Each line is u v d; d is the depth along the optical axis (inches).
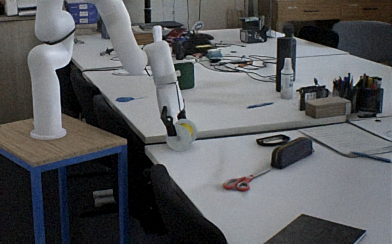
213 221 60.10
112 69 128.42
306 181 68.65
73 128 88.23
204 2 210.31
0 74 185.06
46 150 79.23
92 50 151.19
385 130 84.02
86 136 84.35
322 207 61.66
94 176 151.83
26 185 147.65
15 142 82.90
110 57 141.14
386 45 170.16
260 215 60.80
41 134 84.18
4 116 187.97
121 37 77.19
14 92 186.90
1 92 186.26
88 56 143.43
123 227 84.71
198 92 107.23
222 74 120.67
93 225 125.15
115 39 77.56
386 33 169.98
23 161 77.56
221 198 65.43
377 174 69.29
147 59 80.25
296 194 65.29
